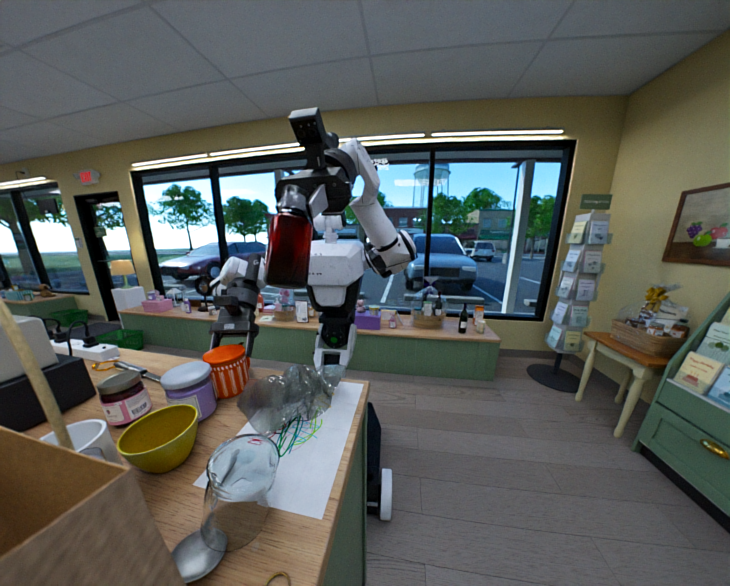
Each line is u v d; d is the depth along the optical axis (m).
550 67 1.480
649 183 1.549
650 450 1.162
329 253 0.808
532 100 1.821
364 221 0.508
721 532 0.827
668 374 1.084
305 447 0.366
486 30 1.235
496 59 1.444
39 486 0.115
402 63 1.516
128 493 0.090
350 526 0.429
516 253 3.651
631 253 1.687
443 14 1.152
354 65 1.540
